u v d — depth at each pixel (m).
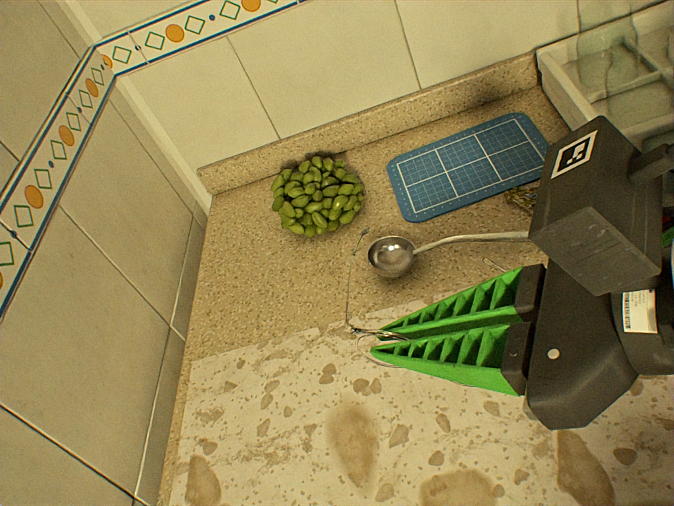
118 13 0.678
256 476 0.506
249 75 0.736
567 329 0.309
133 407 0.574
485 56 0.731
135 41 0.701
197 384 0.604
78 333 0.529
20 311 0.470
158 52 0.710
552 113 0.699
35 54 0.587
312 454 0.501
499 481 0.431
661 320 0.273
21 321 0.468
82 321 0.539
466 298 0.395
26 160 0.527
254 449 0.526
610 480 0.406
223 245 0.756
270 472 0.504
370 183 0.734
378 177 0.736
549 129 0.681
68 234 0.555
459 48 0.723
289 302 0.640
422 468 0.459
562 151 0.276
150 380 0.614
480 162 0.681
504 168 0.659
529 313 0.348
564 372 0.292
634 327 0.281
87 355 0.532
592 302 0.311
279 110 0.772
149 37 0.697
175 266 0.736
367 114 0.764
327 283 0.639
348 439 0.499
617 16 0.703
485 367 0.332
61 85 0.614
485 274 0.569
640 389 0.440
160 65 0.723
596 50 0.680
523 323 0.337
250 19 0.687
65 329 0.514
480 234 0.574
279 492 0.489
